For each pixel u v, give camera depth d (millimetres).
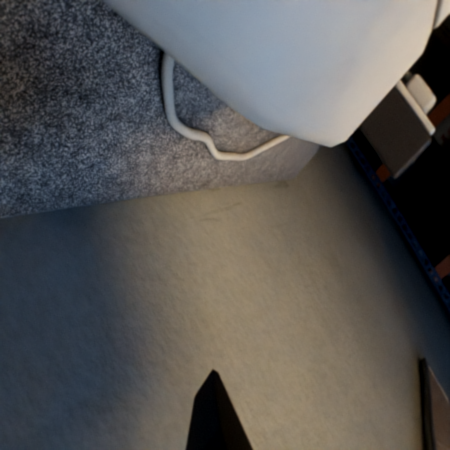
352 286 529
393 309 656
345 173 1112
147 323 203
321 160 901
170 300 228
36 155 139
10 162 131
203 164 271
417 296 966
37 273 166
